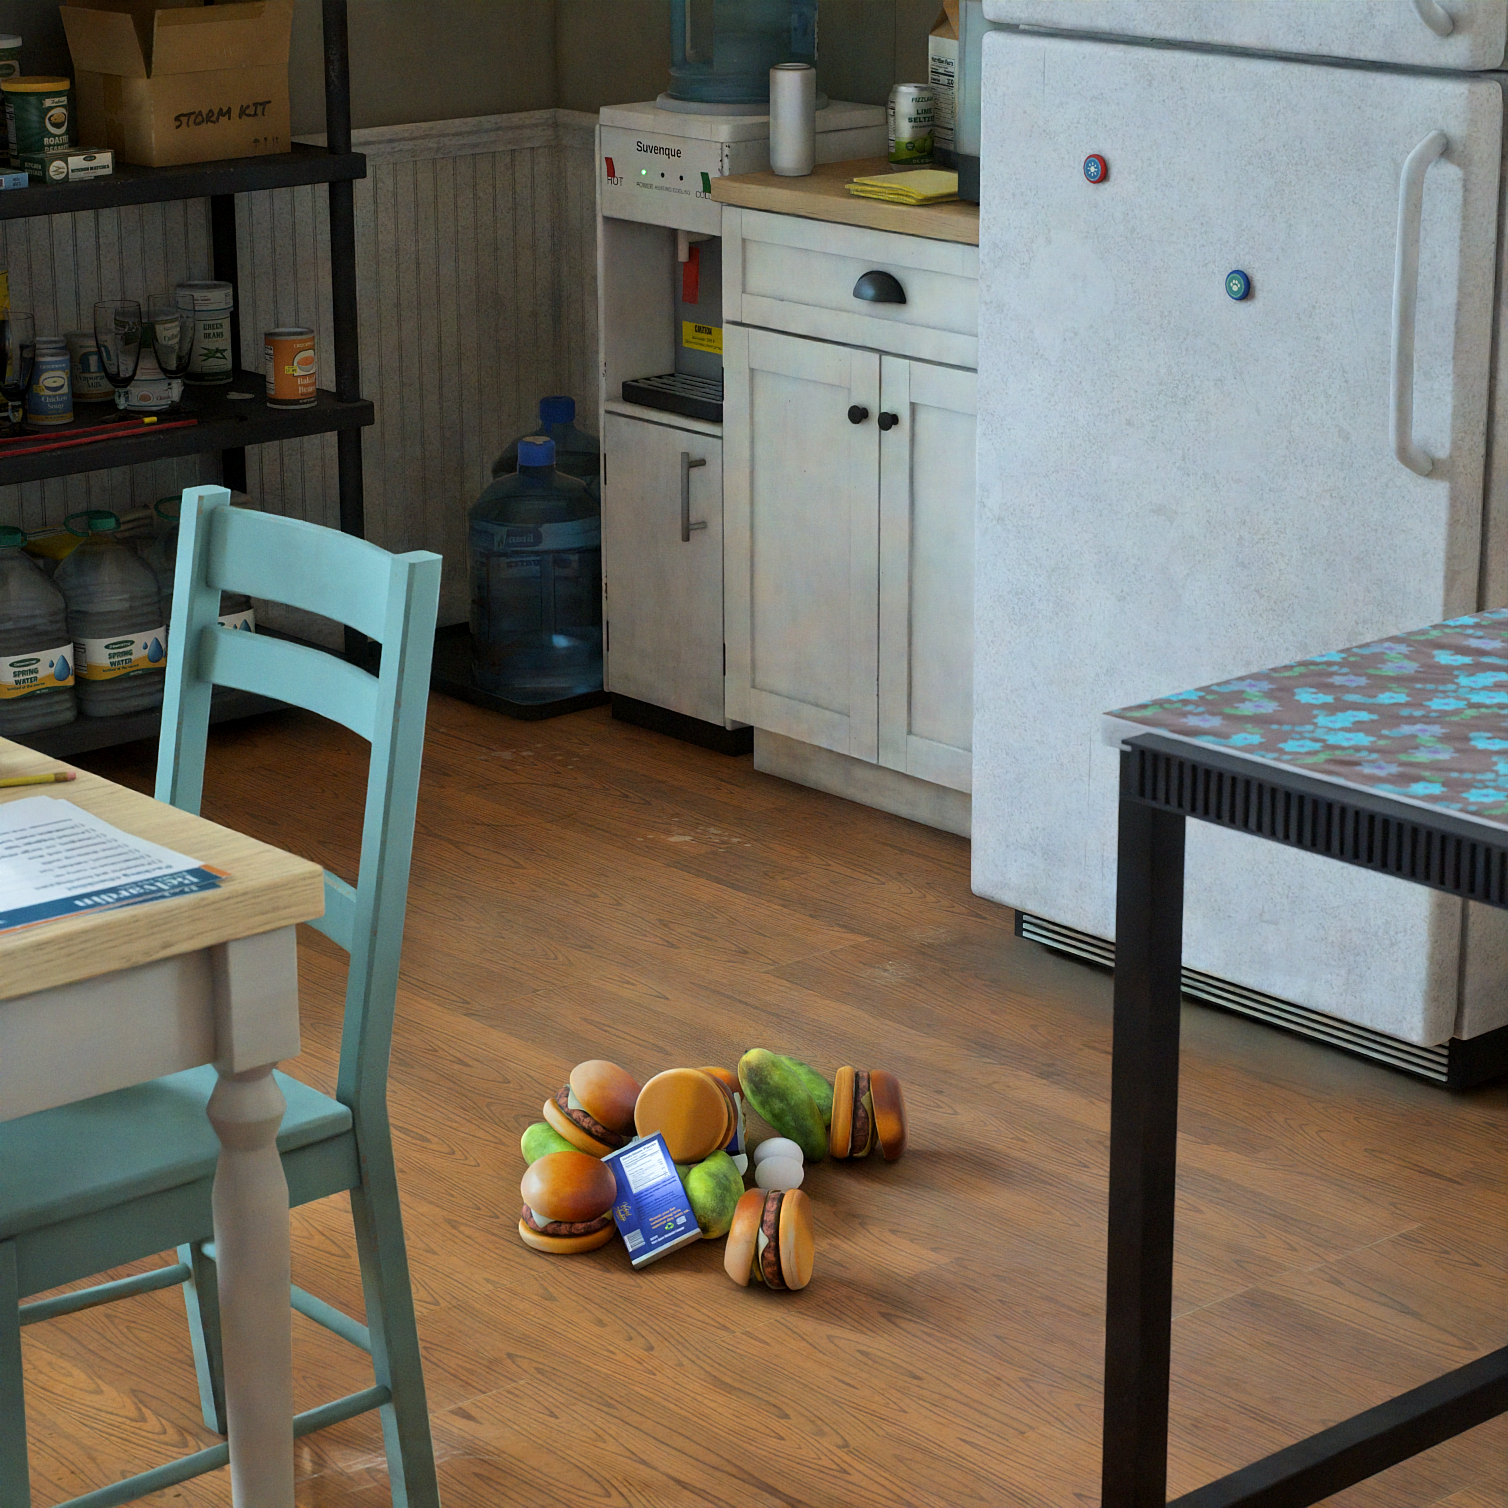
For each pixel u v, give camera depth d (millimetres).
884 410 5393
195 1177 3190
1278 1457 3174
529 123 6506
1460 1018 4471
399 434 6485
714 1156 4214
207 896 2877
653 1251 4070
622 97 6430
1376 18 4199
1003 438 4766
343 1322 3460
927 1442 3685
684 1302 3994
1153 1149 2935
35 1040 2849
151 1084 3345
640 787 5756
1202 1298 3998
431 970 4979
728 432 5659
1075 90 4561
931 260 5263
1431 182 4184
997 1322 3944
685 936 5104
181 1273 3646
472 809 5653
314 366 5891
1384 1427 3226
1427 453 4260
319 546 3379
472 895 5272
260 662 3445
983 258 4732
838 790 5702
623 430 5935
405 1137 4431
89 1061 2885
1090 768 4760
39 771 3190
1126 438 4606
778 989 4905
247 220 6194
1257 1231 4164
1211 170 4422
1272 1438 3690
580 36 6483
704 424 5785
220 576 3470
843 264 5411
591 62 6474
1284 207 4350
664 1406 3762
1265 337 4408
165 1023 2923
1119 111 4513
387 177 6357
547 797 5709
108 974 2879
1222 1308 3974
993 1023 4783
